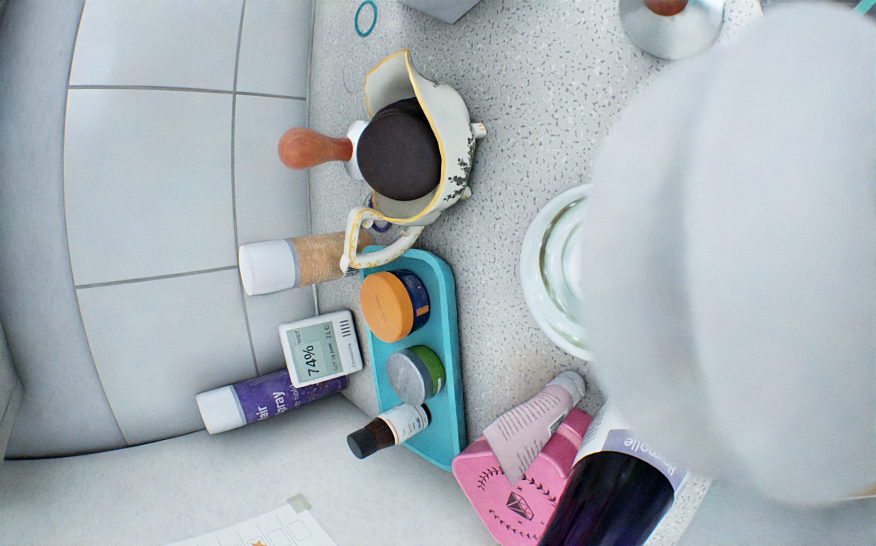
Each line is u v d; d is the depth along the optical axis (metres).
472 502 0.196
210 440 0.281
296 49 0.404
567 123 0.196
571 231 0.188
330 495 0.243
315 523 0.204
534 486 0.160
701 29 0.130
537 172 0.212
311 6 0.413
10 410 0.091
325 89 0.390
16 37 0.135
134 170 0.267
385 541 0.196
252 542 0.165
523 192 0.219
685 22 0.132
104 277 0.238
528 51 0.210
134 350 0.255
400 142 0.209
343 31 0.361
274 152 0.393
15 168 0.159
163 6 0.268
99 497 0.128
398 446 0.327
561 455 0.157
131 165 0.264
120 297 0.251
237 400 0.294
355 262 0.219
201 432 0.289
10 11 0.118
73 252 0.212
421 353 0.269
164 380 0.277
